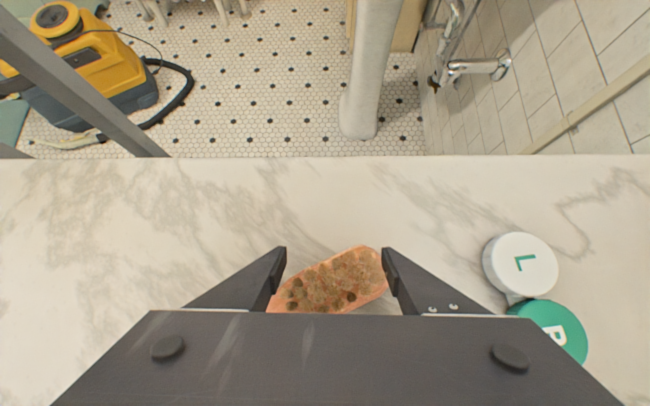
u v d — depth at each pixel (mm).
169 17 1421
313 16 1386
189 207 171
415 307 90
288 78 1273
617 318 143
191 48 1351
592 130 416
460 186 169
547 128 502
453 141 884
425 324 61
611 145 388
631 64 362
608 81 392
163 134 1205
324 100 1228
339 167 176
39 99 1008
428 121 1108
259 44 1343
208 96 1258
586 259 153
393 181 171
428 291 100
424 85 1155
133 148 579
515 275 138
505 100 622
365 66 852
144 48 1362
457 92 856
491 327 60
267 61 1308
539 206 163
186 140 1191
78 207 174
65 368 146
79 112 465
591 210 161
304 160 178
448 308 89
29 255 165
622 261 152
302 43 1335
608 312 144
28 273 162
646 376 135
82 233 168
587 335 142
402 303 107
